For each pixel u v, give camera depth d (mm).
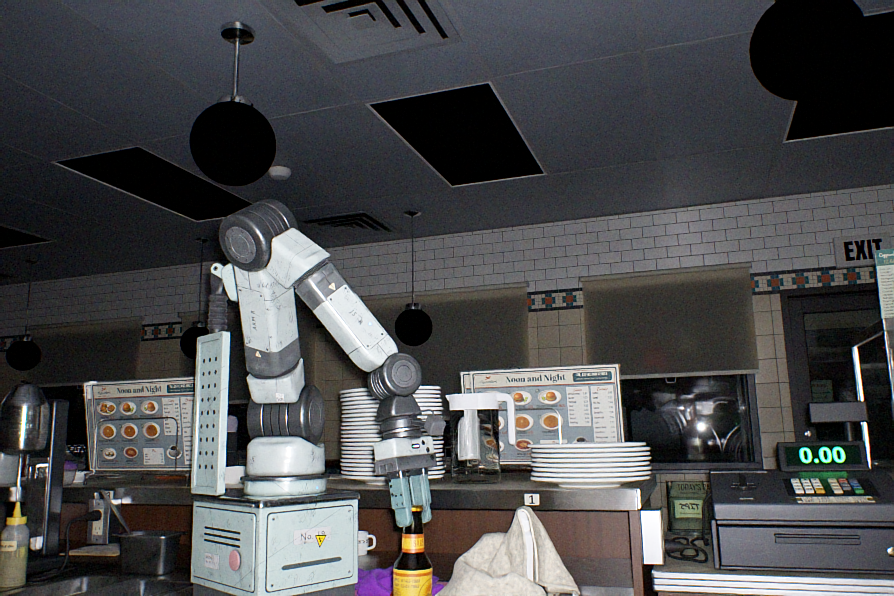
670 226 4958
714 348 4712
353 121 3489
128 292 6401
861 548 1457
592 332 4988
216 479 1297
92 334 6426
